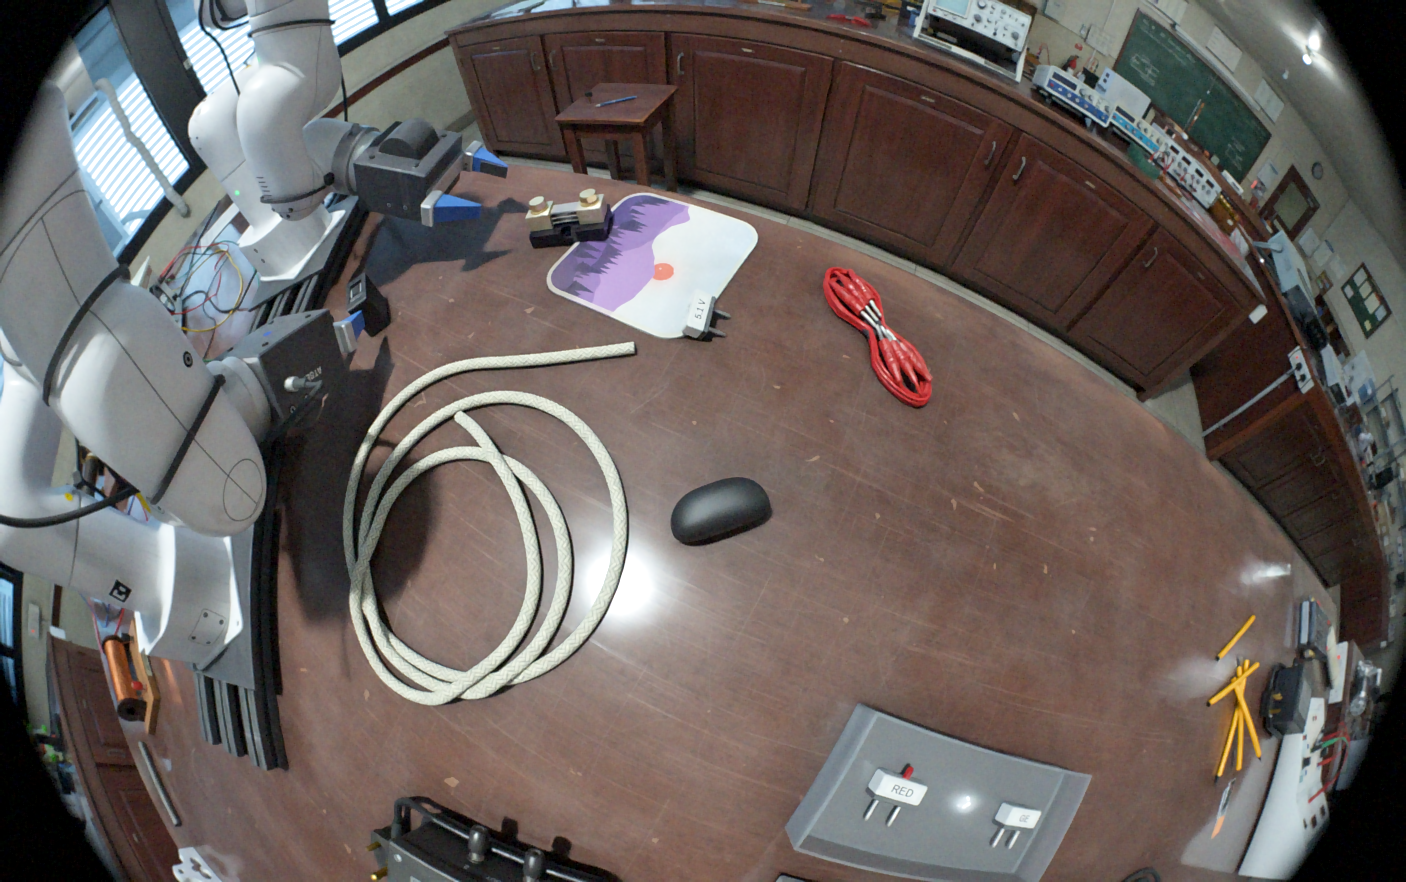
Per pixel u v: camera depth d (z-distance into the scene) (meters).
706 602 0.257
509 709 0.222
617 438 0.306
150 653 0.097
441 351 0.344
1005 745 0.198
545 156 1.987
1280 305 0.641
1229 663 0.167
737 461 0.299
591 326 0.351
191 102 0.511
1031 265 1.250
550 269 0.379
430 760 0.198
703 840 0.185
